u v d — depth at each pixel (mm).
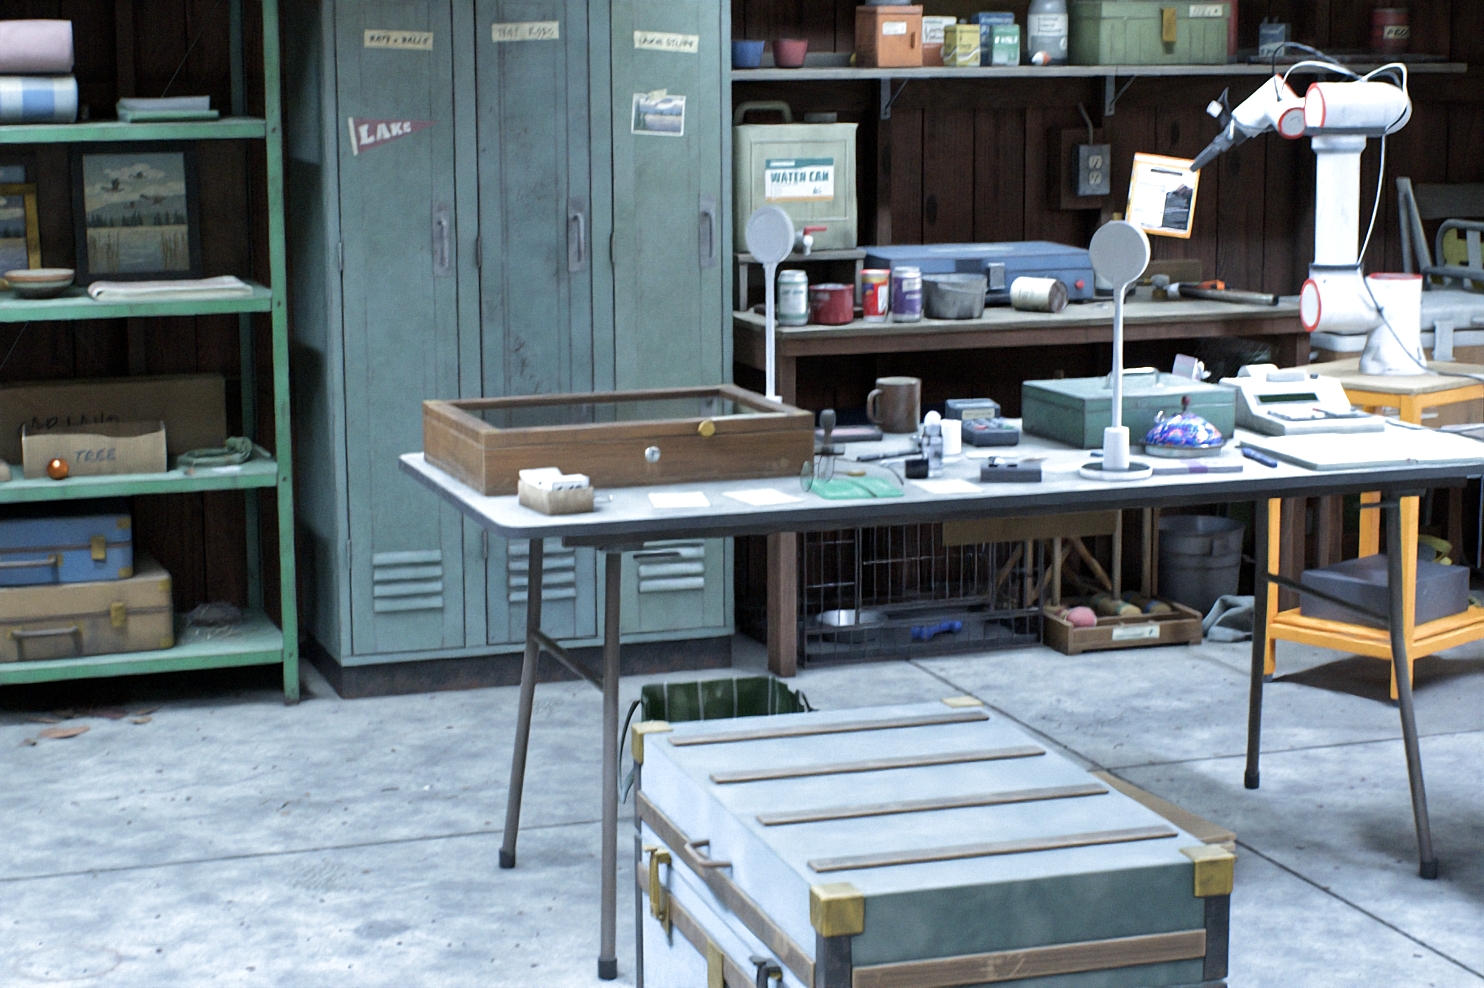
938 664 6541
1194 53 6888
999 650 6674
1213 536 6888
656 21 6208
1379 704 6137
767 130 6572
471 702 6202
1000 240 7168
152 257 6316
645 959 3948
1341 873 4934
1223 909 3311
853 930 3169
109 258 6285
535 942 4594
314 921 4704
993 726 3919
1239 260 7405
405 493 6186
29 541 6008
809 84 6884
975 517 4520
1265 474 4629
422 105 6065
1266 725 5963
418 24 6034
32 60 5823
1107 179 7089
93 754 5776
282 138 6528
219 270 6422
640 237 6273
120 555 6067
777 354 6302
